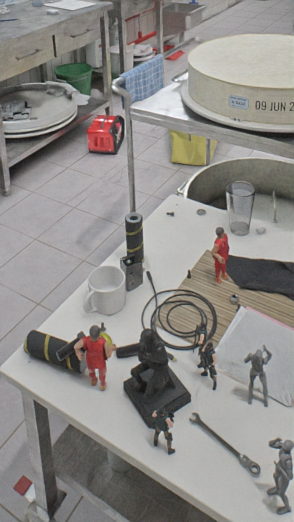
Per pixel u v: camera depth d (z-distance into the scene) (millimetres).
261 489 924
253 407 1068
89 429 1040
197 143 3082
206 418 1050
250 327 1252
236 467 960
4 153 2859
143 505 1211
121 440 1015
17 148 3040
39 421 1219
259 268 1443
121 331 1262
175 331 1254
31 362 1189
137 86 2040
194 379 1132
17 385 1148
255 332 1238
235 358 1172
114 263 1489
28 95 3611
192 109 1818
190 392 1104
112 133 3262
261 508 896
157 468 964
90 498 1248
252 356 1048
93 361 1089
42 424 1231
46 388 1126
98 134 3288
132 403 1086
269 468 956
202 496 917
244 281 1400
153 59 2137
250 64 1839
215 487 930
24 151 3002
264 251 1513
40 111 3346
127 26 4962
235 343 1210
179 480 943
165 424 969
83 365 1153
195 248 1537
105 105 3624
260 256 1493
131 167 1957
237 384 1118
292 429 1023
